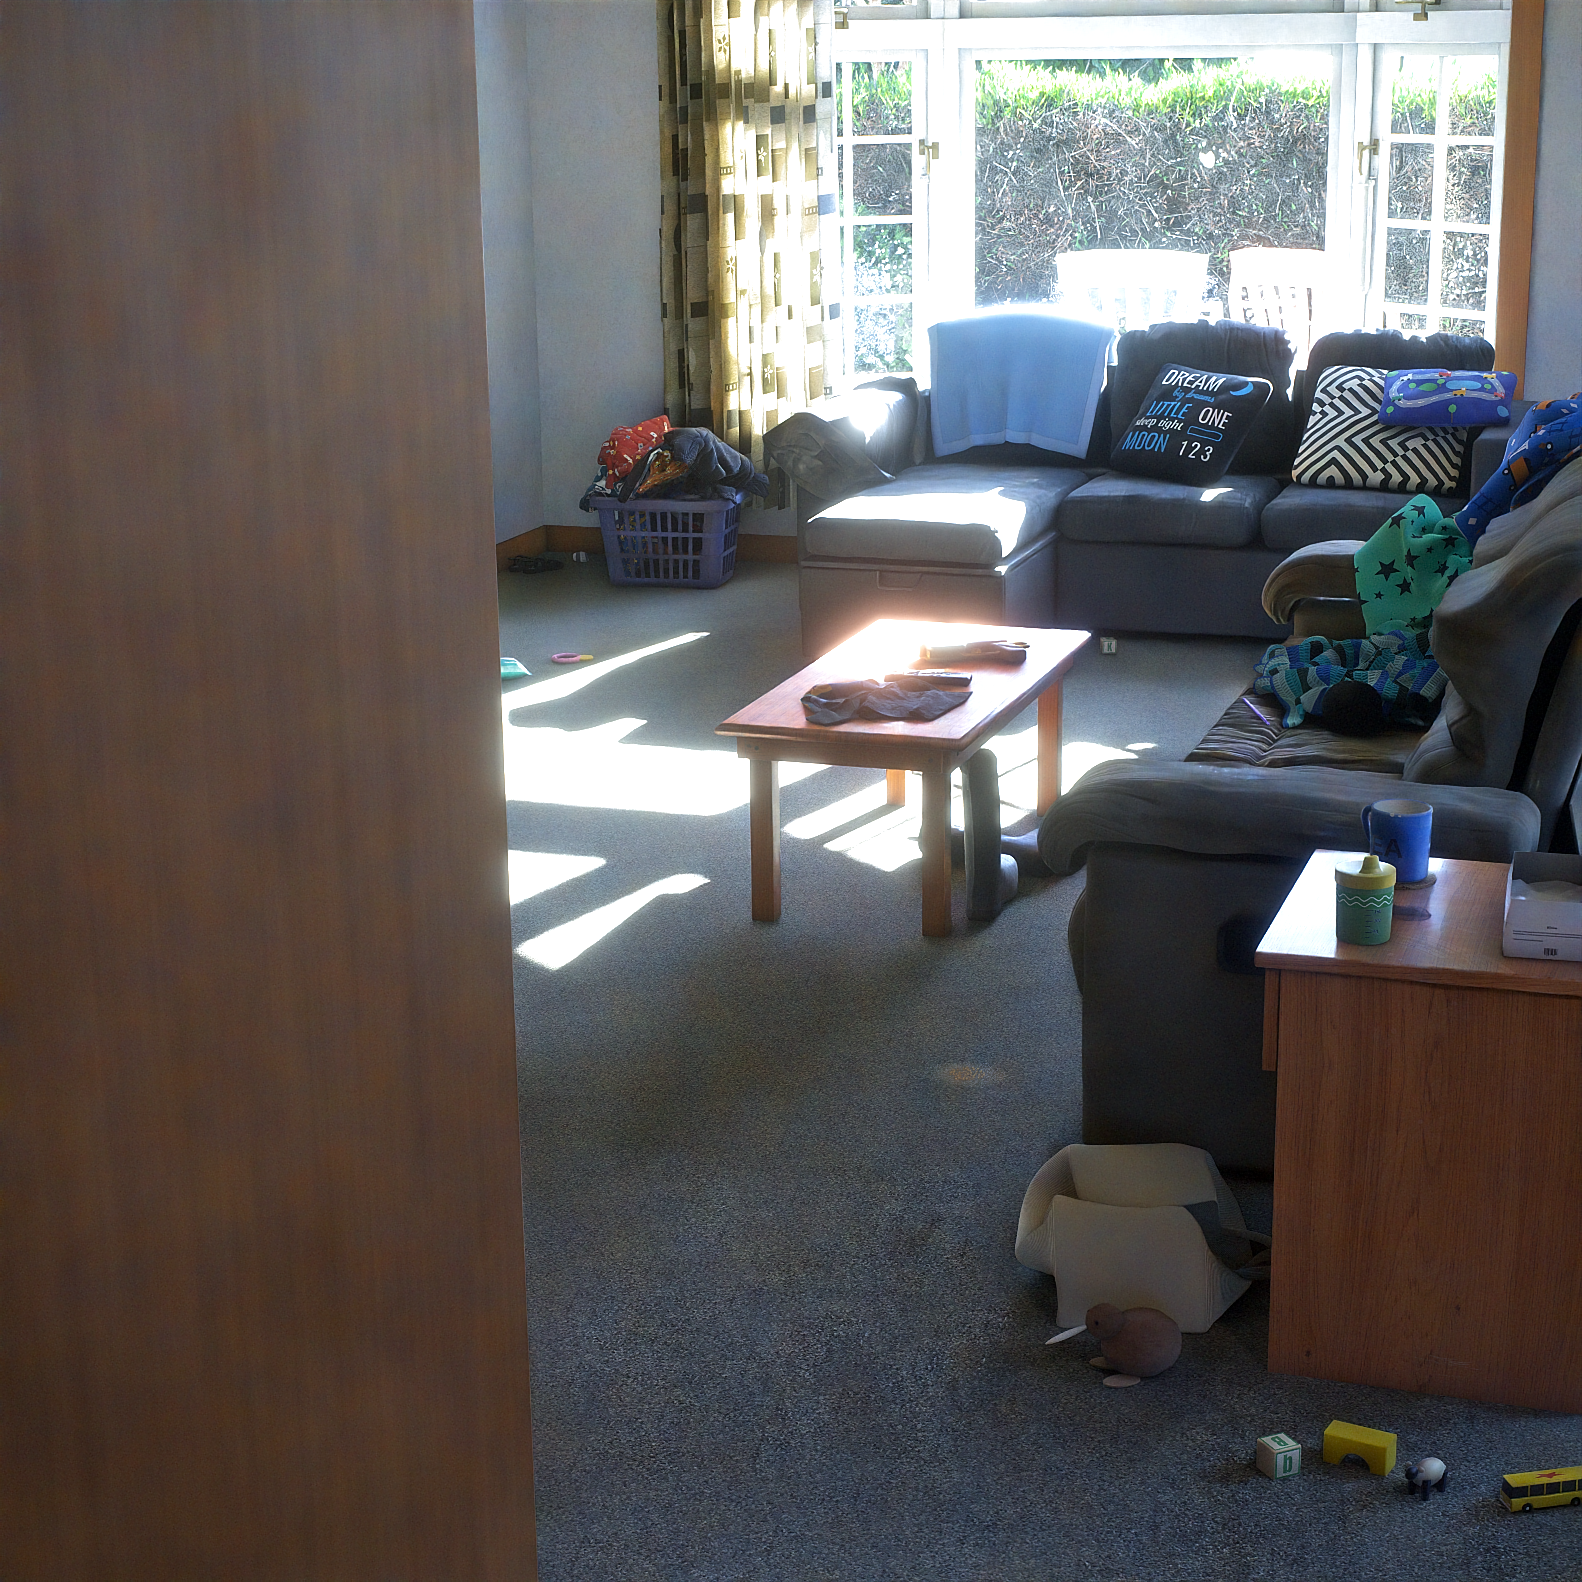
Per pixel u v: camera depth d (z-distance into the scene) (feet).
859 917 18.559
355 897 0.585
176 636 0.512
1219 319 27.843
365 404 0.574
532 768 22.430
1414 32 28.475
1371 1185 11.869
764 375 29.844
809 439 27.002
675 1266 13.366
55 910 0.481
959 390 28.349
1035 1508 11.140
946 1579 10.641
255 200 0.527
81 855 0.488
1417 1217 11.838
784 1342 12.578
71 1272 0.494
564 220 30.749
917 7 30.491
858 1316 12.820
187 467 0.511
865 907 18.768
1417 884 12.538
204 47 0.506
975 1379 12.208
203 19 0.505
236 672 0.533
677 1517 11.112
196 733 0.521
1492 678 13.793
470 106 0.609
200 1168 0.534
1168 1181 13.138
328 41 0.549
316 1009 0.573
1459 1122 11.675
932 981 17.297
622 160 30.361
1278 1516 11.054
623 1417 11.919
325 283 0.554
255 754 0.542
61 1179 0.489
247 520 0.533
